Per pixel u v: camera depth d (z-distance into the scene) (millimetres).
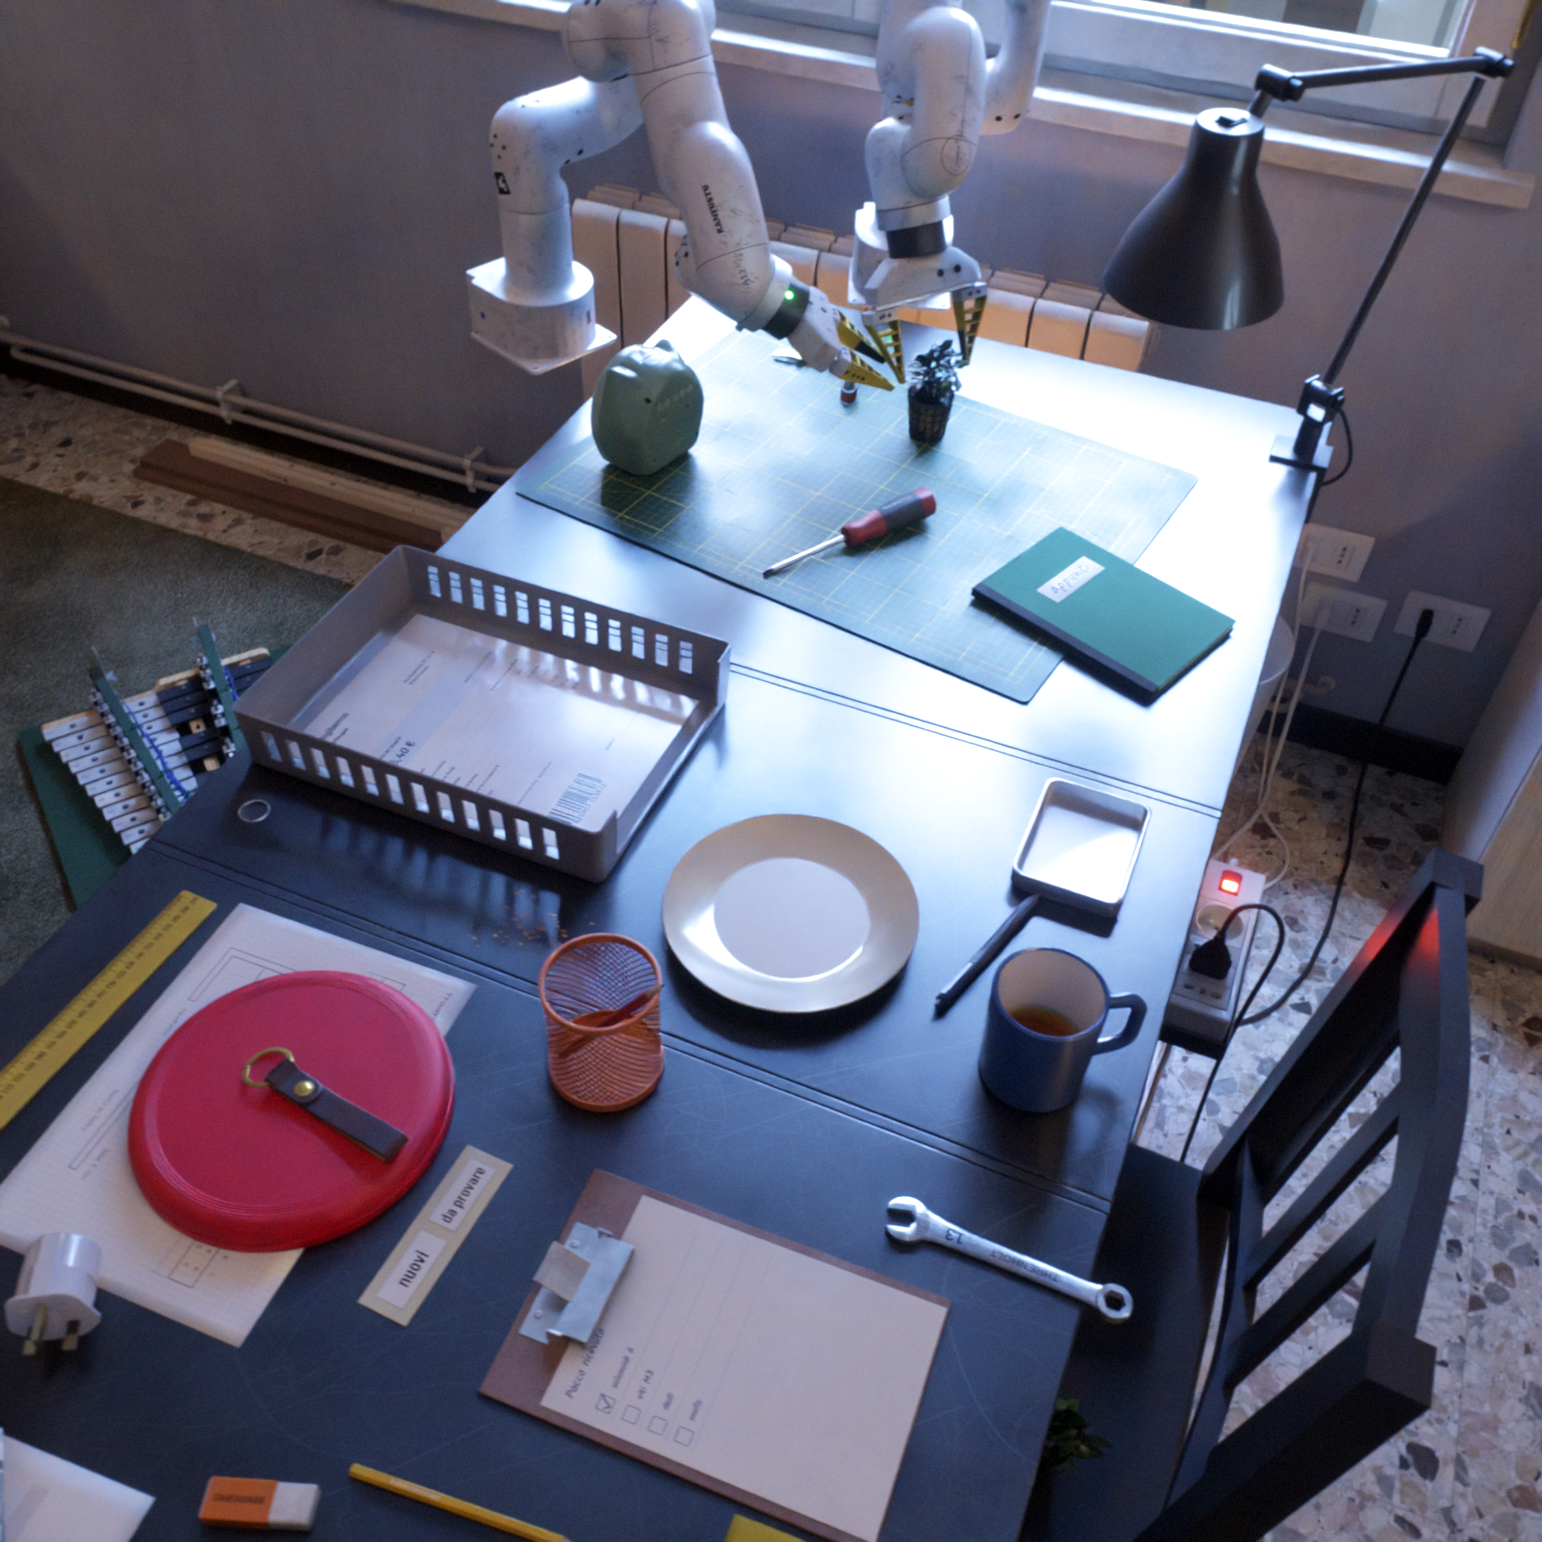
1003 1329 916
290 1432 859
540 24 2120
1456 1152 846
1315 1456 819
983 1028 1032
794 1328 909
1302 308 1987
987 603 1425
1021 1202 978
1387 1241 848
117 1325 902
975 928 1145
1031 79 1658
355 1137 962
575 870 1162
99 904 1138
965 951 1129
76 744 2269
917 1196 979
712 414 1667
